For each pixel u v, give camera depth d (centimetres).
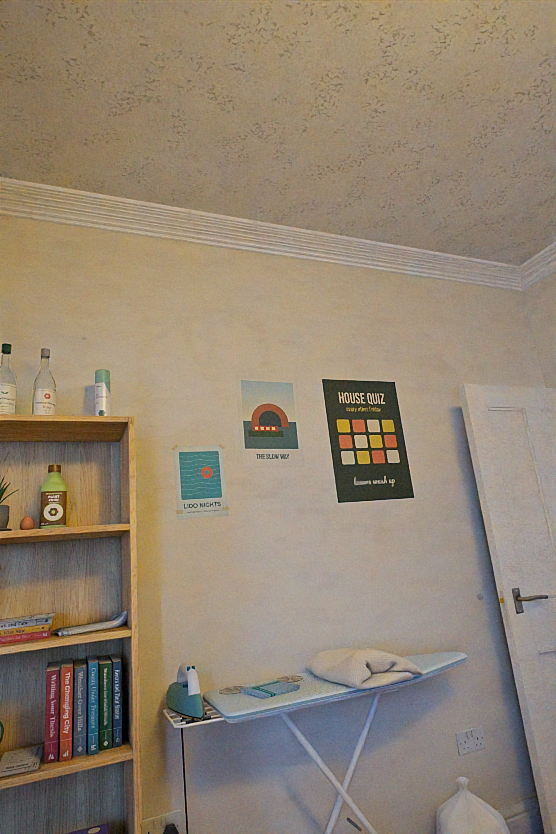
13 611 172.3
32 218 215.5
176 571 198.0
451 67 176.8
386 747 209.3
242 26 156.6
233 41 160.8
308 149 206.5
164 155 202.6
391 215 252.7
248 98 181.2
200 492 210.1
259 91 178.9
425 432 262.3
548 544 243.0
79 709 153.0
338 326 260.6
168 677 186.7
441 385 275.3
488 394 254.1
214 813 180.1
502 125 203.8
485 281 310.0
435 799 210.8
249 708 159.7
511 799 223.3
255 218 245.2
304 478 229.5
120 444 199.2
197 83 173.7
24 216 214.2
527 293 318.7
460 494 259.5
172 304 229.3
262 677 198.9
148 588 192.6
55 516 171.0
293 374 242.6
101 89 172.5
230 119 189.0
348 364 256.2
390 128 200.1
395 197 239.9
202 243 243.2
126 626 167.5
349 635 216.8
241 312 241.5
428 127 201.3
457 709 225.7
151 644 187.6
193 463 212.4
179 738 182.5
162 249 235.3
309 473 231.1
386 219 255.4
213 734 186.9
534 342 313.0
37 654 171.4
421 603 233.8
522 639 220.8
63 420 167.3
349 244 268.6
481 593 247.5
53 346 204.6
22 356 199.1
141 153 200.6
